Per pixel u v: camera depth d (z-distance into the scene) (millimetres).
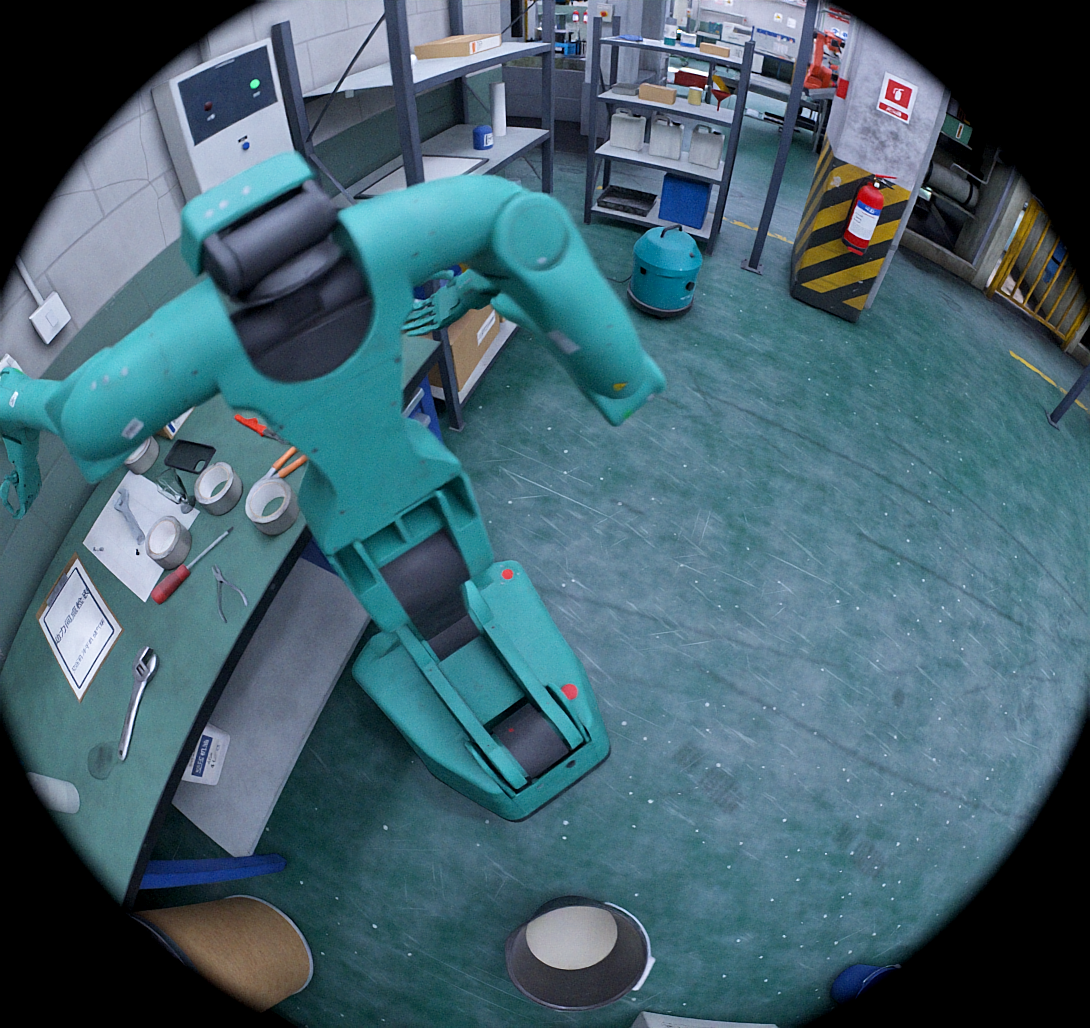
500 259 460
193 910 824
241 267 325
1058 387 2572
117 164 663
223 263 314
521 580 1385
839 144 1792
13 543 739
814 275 2508
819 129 4287
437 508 670
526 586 1376
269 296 378
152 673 746
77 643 760
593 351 556
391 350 464
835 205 2088
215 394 382
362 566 654
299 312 405
